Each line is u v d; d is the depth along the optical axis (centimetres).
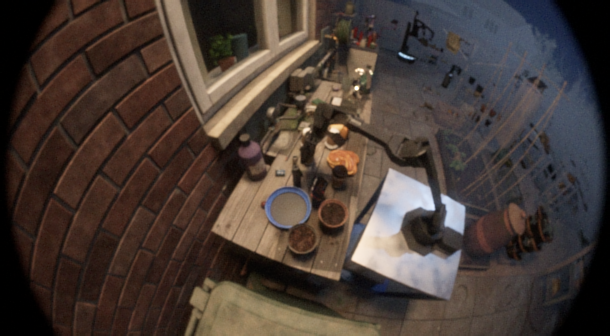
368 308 105.6
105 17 9.1
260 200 72.3
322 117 54.2
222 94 59.7
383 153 200.5
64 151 10.8
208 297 39.6
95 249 17.8
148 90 27.7
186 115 42.0
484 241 93.8
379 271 52.5
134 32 17.4
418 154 38.4
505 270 95.3
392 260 54.4
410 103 275.5
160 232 39.8
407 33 355.3
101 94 16.6
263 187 76.1
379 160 194.0
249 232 63.8
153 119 31.9
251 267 122.7
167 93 33.3
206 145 54.5
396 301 106.3
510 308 62.2
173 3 24.1
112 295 19.3
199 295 39.4
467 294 94.9
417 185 73.3
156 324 32.9
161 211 40.0
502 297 76.8
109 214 23.0
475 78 424.8
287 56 97.7
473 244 105.5
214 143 56.6
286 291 116.3
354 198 72.6
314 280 121.9
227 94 64.0
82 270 12.6
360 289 115.8
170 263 44.0
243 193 74.2
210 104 55.5
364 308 105.9
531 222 74.8
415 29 326.9
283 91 97.1
